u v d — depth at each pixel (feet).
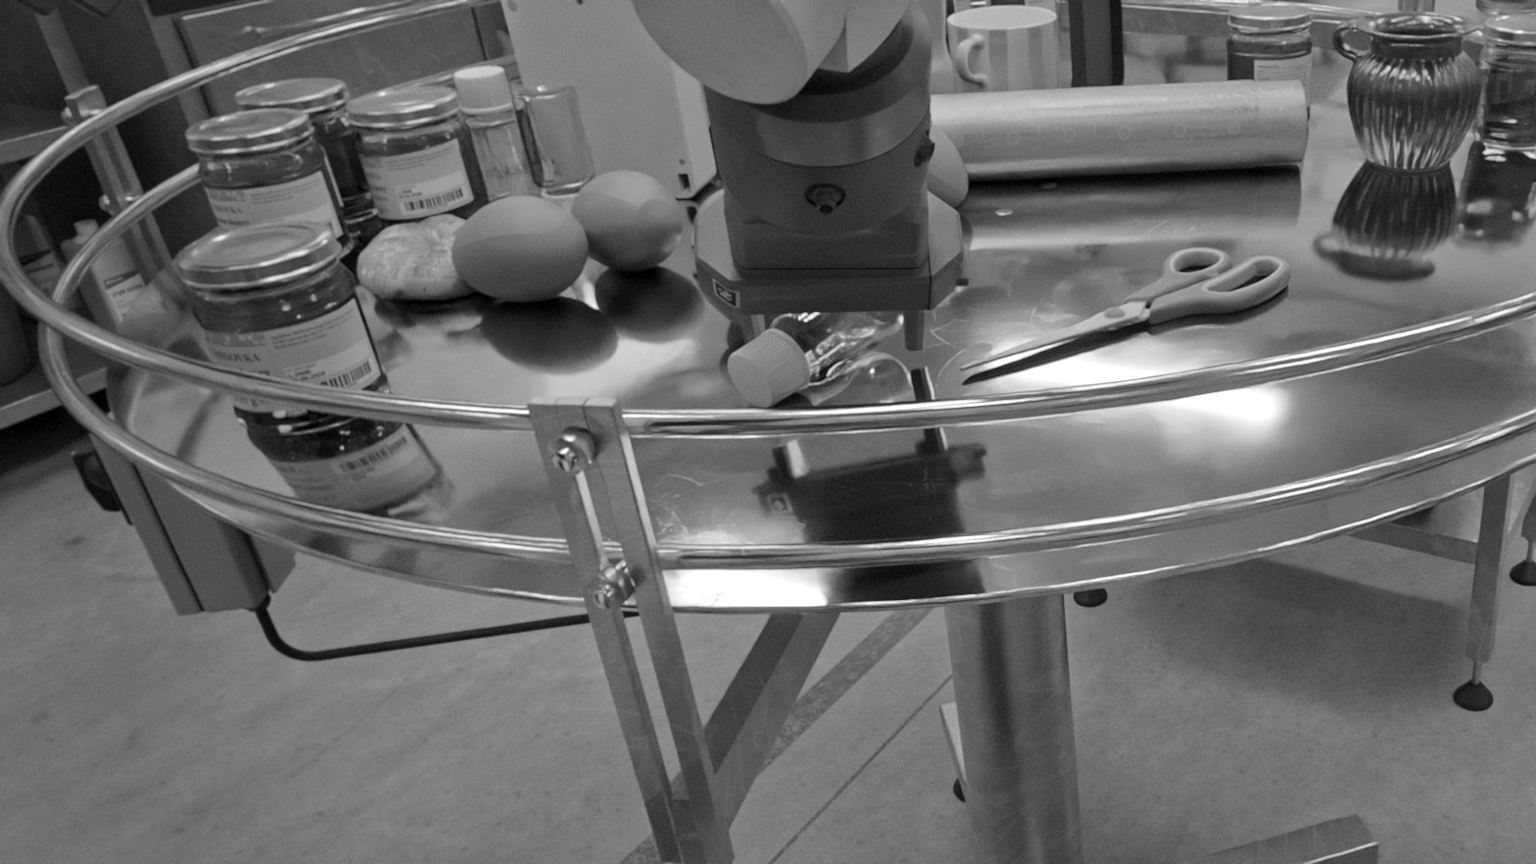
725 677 6.050
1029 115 3.026
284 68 7.803
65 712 5.937
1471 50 4.487
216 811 5.383
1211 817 5.240
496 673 6.110
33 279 8.276
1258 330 2.388
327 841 5.228
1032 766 3.796
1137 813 5.267
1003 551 1.611
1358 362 1.631
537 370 2.307
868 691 5.944
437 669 6.144
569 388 2.244
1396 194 3.008
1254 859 4.543
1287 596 6.499
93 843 5.246
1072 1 3.486
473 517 1.894
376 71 8.300
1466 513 5.564
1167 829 5.190
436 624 6.445
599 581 1.539
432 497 1.944
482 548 1.627
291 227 2.119
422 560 1.802
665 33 1.476
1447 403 2.132
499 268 2.451
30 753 5.708
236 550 3.127
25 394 7.507
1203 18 4.839
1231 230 2.830
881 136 1.697
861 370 2.280
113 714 5.918
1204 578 6.644
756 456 2.029
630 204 2.560
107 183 2.753
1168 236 2.807
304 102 2.815
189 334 2.472
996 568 1.757
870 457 2.019
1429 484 1.919
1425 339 1.661
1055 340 2.310
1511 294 2.506
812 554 1.591
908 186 1.832
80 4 2.033
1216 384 1.569
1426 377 2.214
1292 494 1.688
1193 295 2.440
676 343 2.391
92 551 7.072
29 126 7.381
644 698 1.678
